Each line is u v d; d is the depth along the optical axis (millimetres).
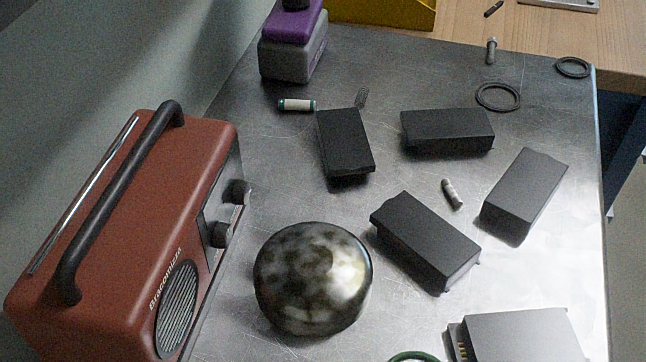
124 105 585
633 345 1570
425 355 530
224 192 549
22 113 447
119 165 515
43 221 498
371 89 806
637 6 1049
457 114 732
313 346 542
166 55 648
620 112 1044
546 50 955
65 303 416
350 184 683
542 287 586
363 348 541
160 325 447
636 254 1775
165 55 645
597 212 653
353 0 981
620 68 921
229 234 545
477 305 572
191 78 721
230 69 839
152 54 618
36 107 461
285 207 659
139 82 604
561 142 732
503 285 588
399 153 719
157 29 617
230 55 828
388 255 613
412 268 602
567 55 946
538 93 799
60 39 472
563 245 622
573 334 524
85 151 536
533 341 519
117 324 409
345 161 675
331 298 535
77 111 513
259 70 814
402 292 582
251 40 898
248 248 620
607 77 929
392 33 901
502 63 847
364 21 1006
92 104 532
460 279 593
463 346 532
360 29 909
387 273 598
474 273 598
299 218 648
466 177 690
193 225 486
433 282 589
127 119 596
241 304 573
